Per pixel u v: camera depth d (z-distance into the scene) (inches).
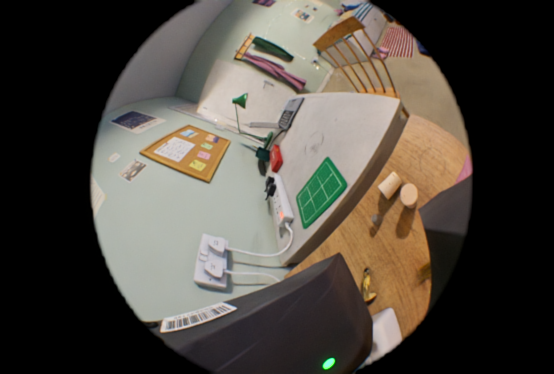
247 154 42.00
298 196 17.75
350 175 11.07
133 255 5.60
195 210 16.07
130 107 20.39
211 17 29.65
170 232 11.23
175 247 10.41
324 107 18.53
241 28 46.93
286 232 17.69
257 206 24.62
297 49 63.66
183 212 14.51
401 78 25.08
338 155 13.23
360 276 6.86
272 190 21.88
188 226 13.56
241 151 41.45
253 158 41.89
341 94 15.18
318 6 36.49
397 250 5.31
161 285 6.17
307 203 15.51
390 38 22.37
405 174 6.23
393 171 7.20
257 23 46.56
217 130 46.12
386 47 28.02
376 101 9.46
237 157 36.50
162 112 32.98
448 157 2.89
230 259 13.68
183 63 47.42
